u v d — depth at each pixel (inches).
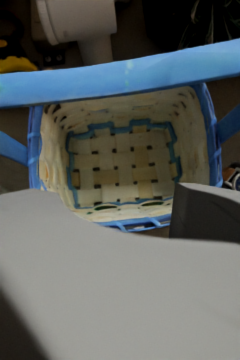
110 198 13.43
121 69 5.20
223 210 3.63
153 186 13.66
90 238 2.19
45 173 10.40
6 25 16.69
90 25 10.54
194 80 5.04
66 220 2.52
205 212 4.00
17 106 5.01
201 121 10.59
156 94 11.44
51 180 10.95
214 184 9.44
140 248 2.09
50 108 10.85
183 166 12.57
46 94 5.05
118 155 14.06
